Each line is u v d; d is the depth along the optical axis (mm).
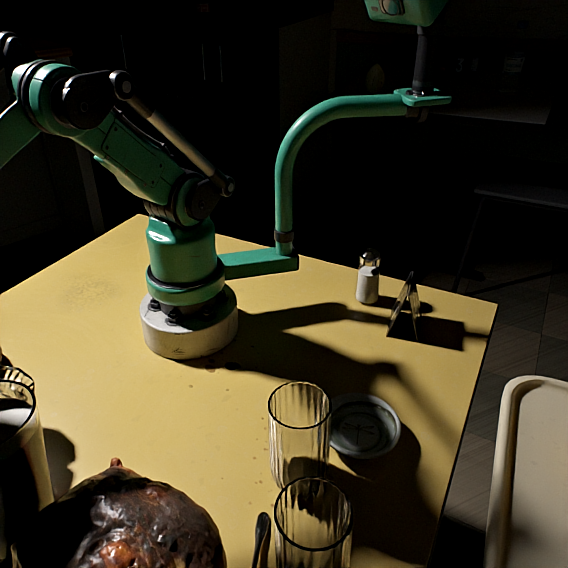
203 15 2241
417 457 611
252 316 839
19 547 436
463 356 756
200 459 611
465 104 1851
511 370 1875
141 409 676
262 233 2718
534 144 2406
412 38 2429
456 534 1371
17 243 2670
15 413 493
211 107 2439
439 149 2159
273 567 508
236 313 788
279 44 2179
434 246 2591
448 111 1786
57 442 635
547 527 540
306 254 2564
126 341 790
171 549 425
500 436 621
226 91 2366
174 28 2348
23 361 756
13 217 2242
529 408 670
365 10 2489
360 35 2526
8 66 524
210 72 2361
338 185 2940
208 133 2511
